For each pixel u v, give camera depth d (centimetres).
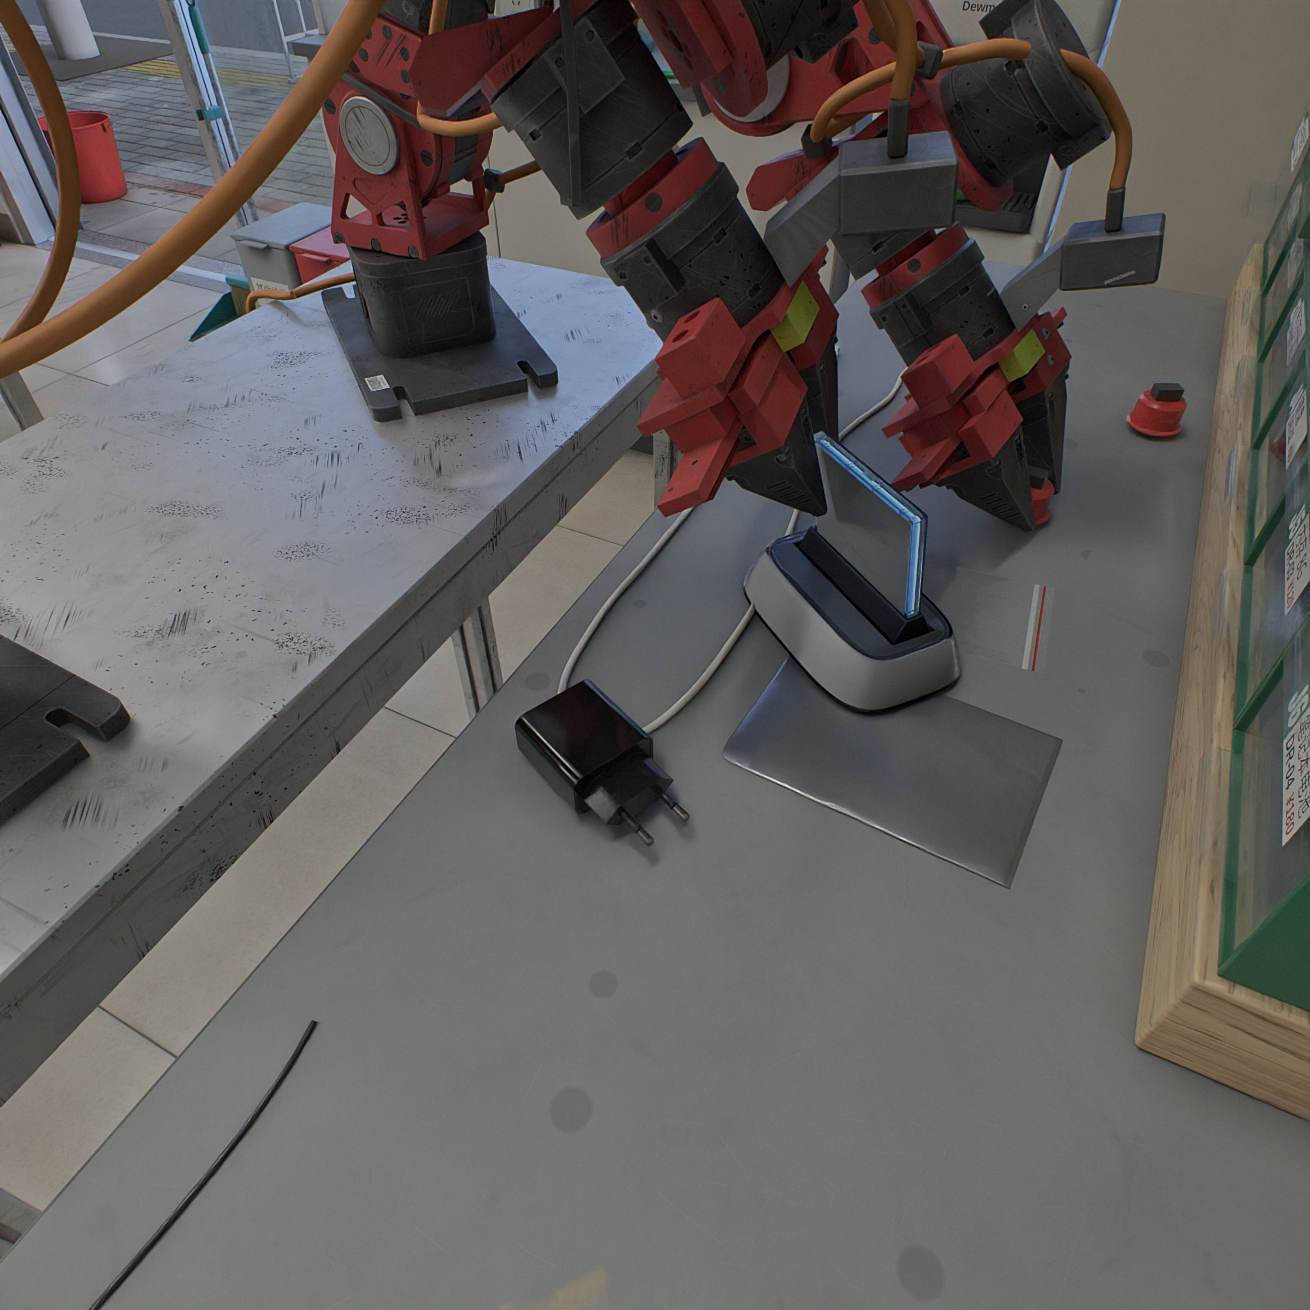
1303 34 66.9
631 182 32.8
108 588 45.8
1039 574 48.7
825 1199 27.3
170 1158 28.3
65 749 36.8
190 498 51.6
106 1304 25.6
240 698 40.1
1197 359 66.6
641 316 68.7
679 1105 29.3
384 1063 30.3
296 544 48.3
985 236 144.2
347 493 51.8
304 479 52.9
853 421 60.1
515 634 170.8
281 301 71.6
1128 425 59.9
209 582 46.1
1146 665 43.6
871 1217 26.9
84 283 296.9
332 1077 30.0
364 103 51.6
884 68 38.4
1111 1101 29.2
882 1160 28.0
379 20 48.3
